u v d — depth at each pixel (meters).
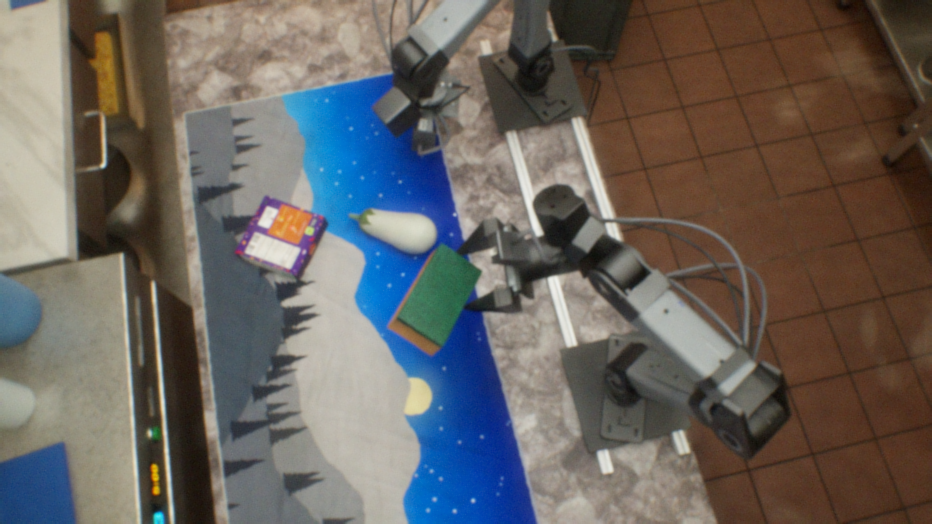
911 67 2.270
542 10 1.173
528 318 1.308
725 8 2.539
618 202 2.279
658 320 0.868
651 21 2.518
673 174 2.314
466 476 1.212
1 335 1.145
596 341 1.267
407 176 1.404
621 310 0.902
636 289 0.876
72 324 1.210
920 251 2.227
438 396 1.258
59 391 1.172
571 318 1.308
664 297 0.877
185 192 1.390
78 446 1.142
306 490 1.203
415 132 1.241
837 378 2.091
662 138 2.359
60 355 1.192
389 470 1.215
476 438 1.234
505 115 1.422
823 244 2.234
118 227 2.026
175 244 2.009
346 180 1.400
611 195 2.287
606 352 1.260
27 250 1.256
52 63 1.388
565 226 0.888
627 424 1.199
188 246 1.352
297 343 1.289
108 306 1.222
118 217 2.027
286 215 1.333
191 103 1.459
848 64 2.462
